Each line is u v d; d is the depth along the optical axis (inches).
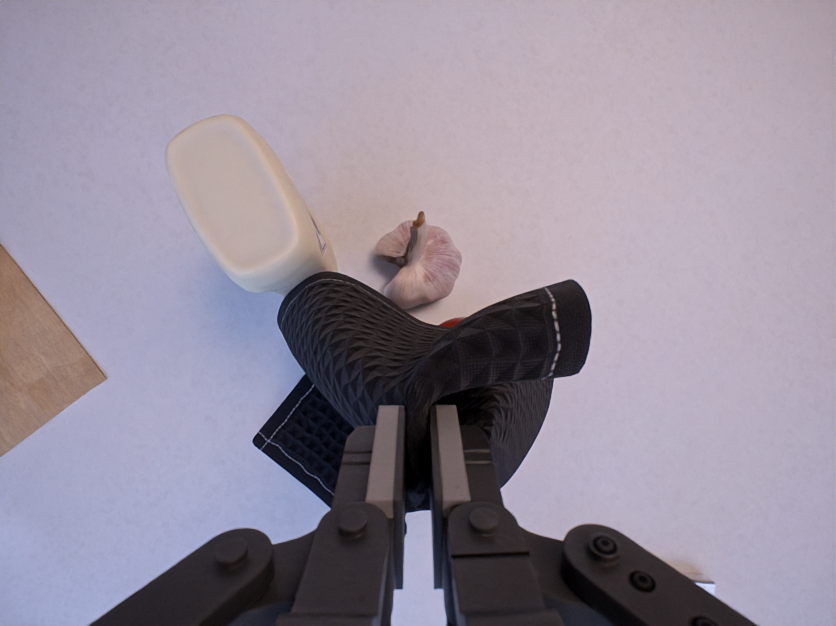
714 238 13.86
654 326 13.66
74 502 12.51
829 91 14.23
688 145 13.89
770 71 14.13
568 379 13.46
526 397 9.08
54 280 12.64
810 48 14.23
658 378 13.63
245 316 12.93
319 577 2.82
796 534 13.75
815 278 14.02
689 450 13.62
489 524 3.13
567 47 13.74
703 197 13.87
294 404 12.82
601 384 13.51
